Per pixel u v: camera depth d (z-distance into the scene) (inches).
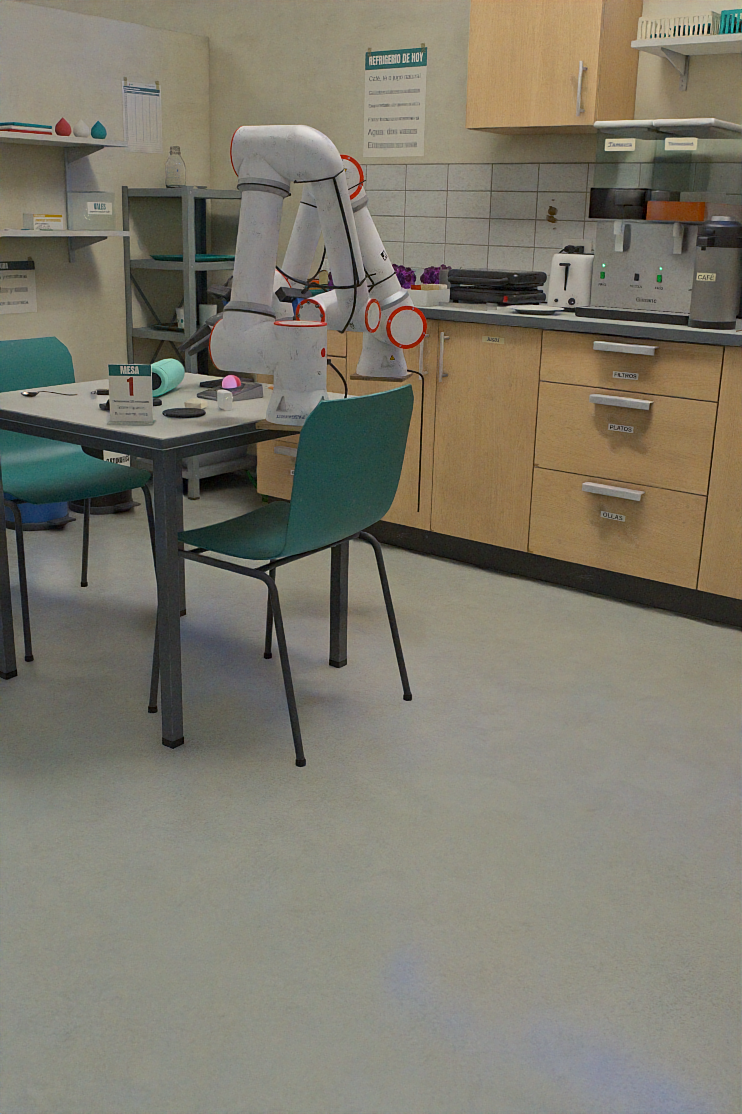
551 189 158.75
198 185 196.24
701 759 101.29
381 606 139.43
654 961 73.09
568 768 99.07
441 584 148.44
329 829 88.21
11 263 169.29
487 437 148.13
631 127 132.88
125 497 180.42
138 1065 62.92
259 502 188.53
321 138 92.56
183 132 191.07
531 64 144.07
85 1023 66.11
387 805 92.07
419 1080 62.40
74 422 96.16
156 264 181.99
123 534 167.79
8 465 129.01
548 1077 62.82
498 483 148.68
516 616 137.09
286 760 99.28
